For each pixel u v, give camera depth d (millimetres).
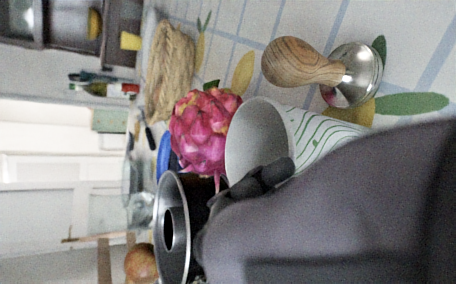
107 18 1978
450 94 179
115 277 2197
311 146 163
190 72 600
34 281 2020
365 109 232
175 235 406
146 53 1012
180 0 728
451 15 182
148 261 481
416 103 197
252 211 68
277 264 53
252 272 60
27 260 2153
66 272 2137
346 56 230
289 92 319
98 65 2541
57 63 2406
